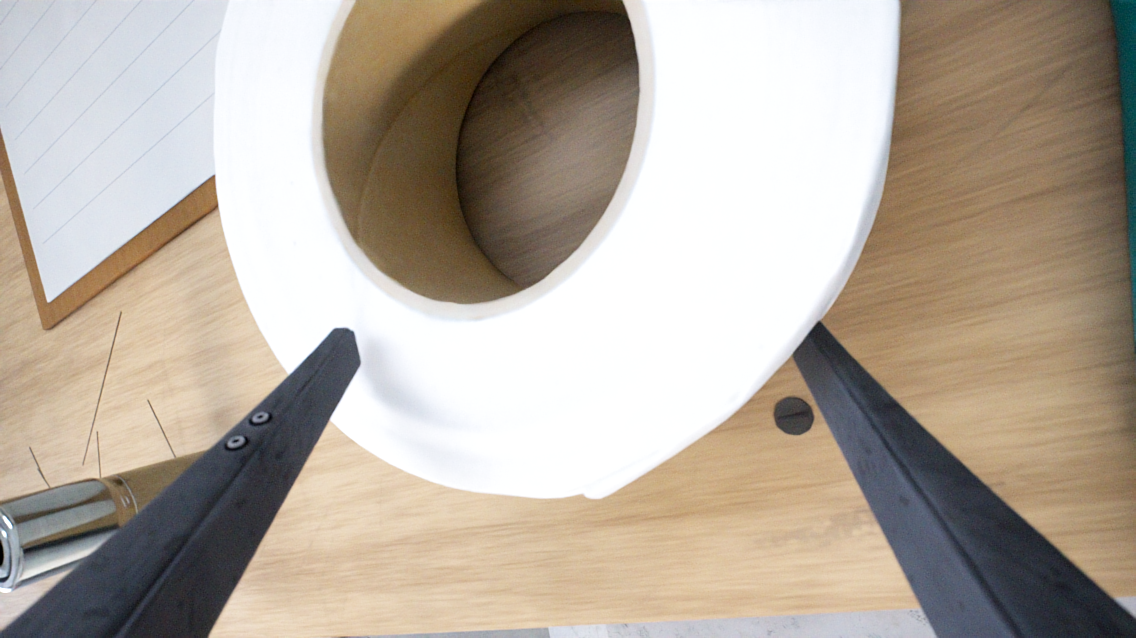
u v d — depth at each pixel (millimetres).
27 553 175
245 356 238
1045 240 124
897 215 135
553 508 181
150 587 71
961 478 83
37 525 179
